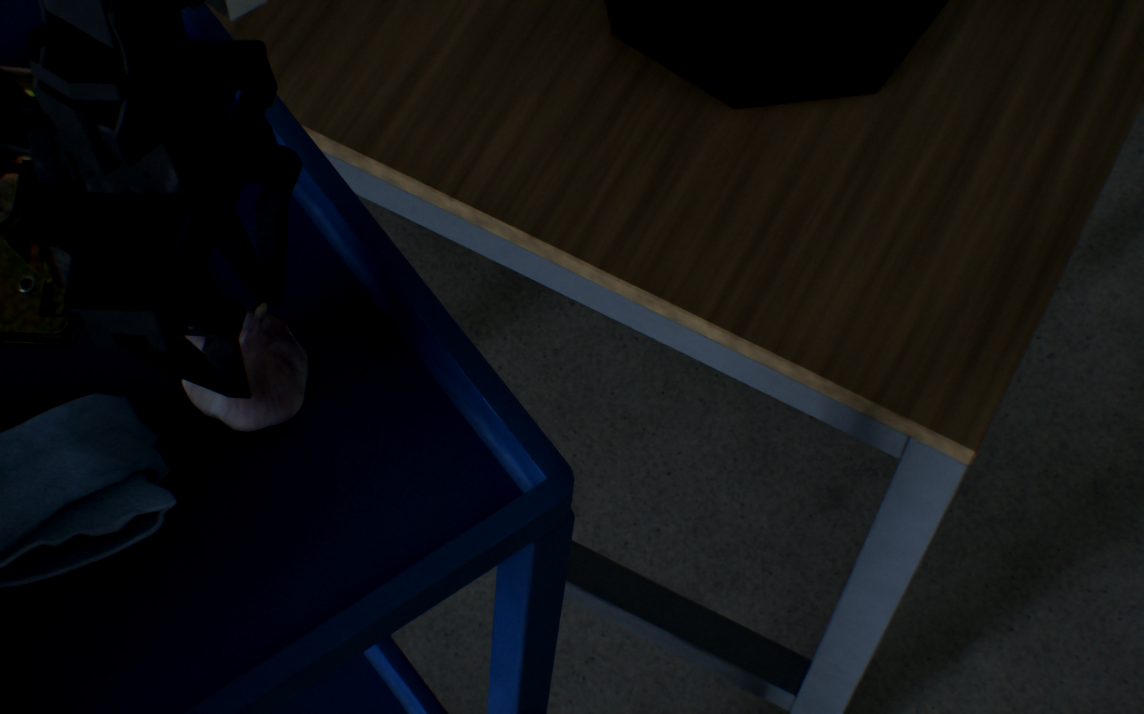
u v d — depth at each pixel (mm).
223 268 1091
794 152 1358
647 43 1376
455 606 1870
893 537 1408
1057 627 1883
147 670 1002
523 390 1957
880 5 1396
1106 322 2010
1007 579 1900
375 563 1029
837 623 1553
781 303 1313
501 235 1339
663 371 1971
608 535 1903
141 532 1013
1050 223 1345
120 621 1012
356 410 1062
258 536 1032
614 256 1322
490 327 1982
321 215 1103
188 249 923
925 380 1296
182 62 890
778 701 1726
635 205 1337
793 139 1361
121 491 1006
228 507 1038
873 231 1337
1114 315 2014
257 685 979
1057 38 1403
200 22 1125
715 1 1369
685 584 1887
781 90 1365
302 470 1047
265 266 1036
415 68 1372
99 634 1008
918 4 1398
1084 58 1397
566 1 1397
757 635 1725
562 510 1035
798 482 1931
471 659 1851
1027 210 1348
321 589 1023
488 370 1049
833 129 1366
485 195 1336
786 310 1311
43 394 1058
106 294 915
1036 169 1360
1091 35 1405
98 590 1018
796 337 1304
